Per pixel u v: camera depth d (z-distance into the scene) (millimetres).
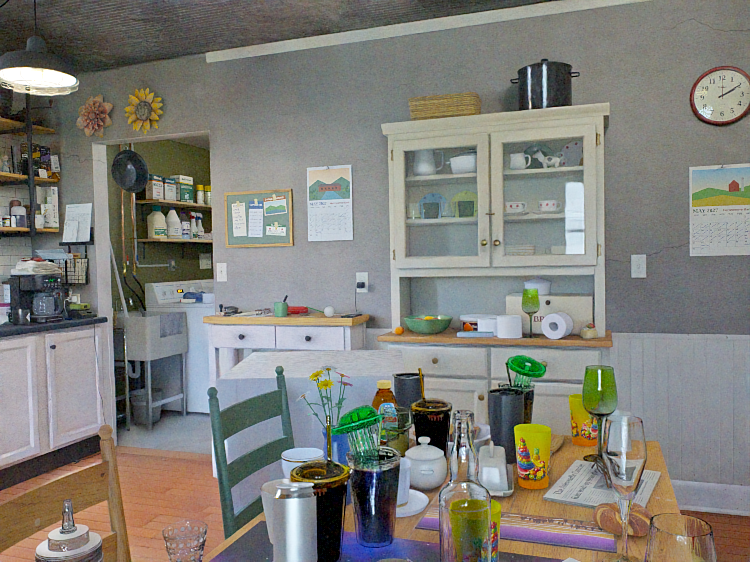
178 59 4074
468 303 3514
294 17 3463
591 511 1288
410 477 1419
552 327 3021
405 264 3298
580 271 3036
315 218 3799
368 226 3701
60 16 3381
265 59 3873
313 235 3807
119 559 1251
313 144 3793
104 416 4324
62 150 4413
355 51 3682
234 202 3972
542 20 3337
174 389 5427
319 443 2195
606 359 2905
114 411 4502
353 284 3746
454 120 3178
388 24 3590
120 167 4303
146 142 5692
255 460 1772
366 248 3710
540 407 3000
